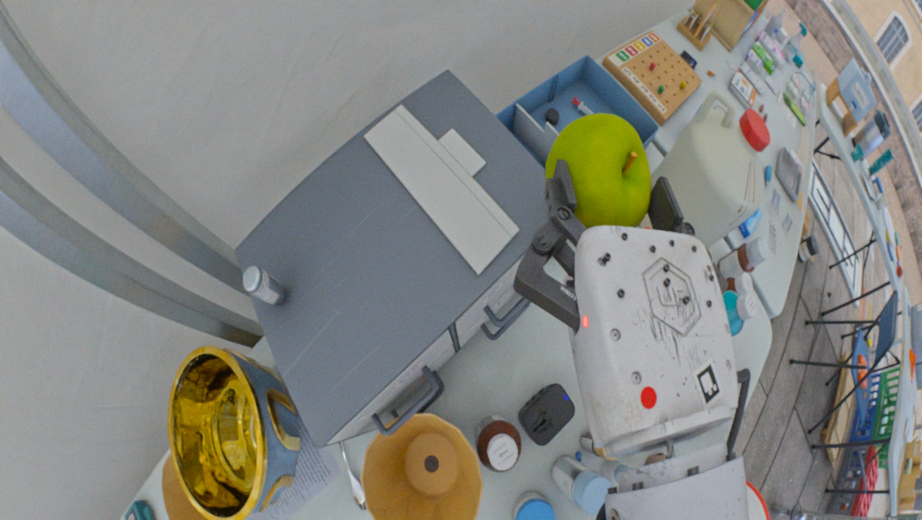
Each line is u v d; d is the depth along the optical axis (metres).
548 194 0.217
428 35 0.471
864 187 0.714
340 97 0.435
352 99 0.456
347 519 0.416
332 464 0.440
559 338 0.506
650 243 0.162
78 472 0.233
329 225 0.330
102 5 0.077
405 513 0.365
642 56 0.682
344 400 0.281
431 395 0.347
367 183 0.345
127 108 0.168
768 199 0.609
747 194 0.336
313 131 0.438
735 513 0.081
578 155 0.211
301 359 0.290
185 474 0.271
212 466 0.334
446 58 0.541
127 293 0.244
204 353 0.311
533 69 0.776
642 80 0.652
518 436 0.372
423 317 0.305
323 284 0.312
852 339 1.209
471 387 0.483
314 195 0.341
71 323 0.193
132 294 0.253
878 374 0.906
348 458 0.445
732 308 0.383
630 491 0.115
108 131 0.158
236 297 0.545
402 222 0.332
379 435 0.348
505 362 0.495
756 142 0.300
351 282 0.313
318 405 0.278
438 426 0.399
